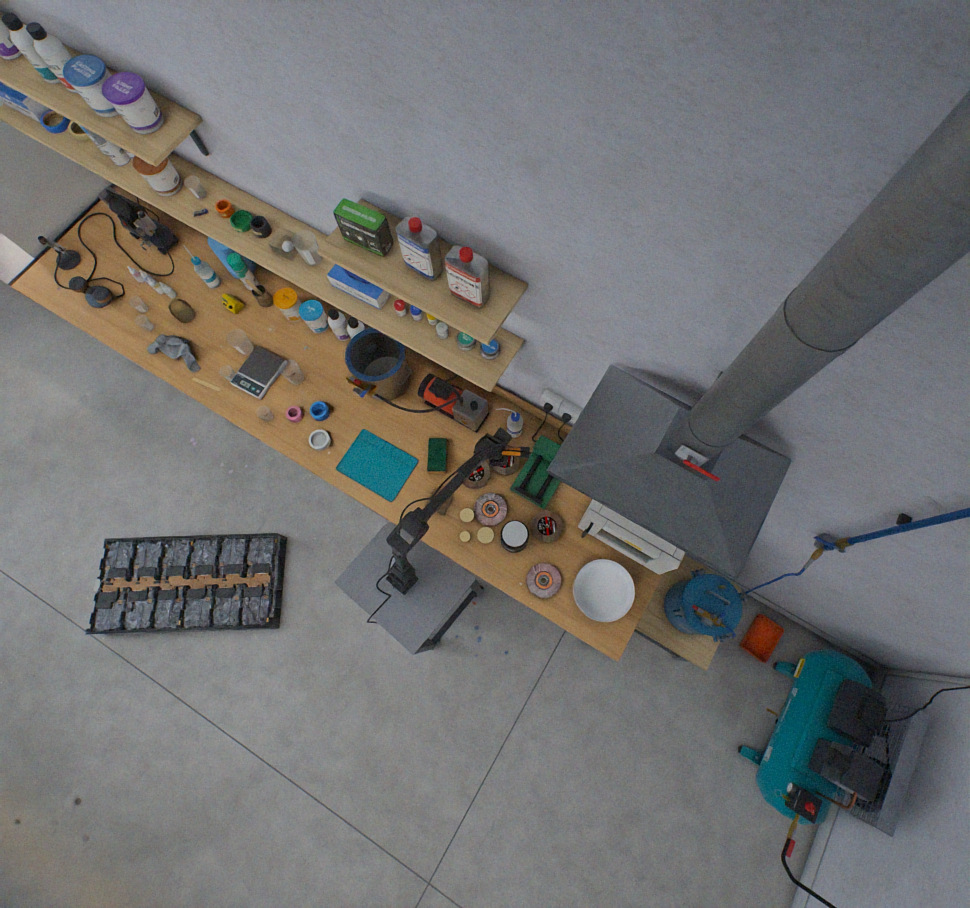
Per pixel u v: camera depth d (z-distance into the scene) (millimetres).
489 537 2258
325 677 2947
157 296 2626
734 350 1380
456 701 2912
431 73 1147
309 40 1258
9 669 2962
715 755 2834
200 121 1829
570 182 1197
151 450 3337
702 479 1373
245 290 2636
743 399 1018
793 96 819
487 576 2227
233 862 2694
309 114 1494
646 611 2628
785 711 2621
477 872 2680
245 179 2046
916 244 602
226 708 2901
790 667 2804
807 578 2414
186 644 2998
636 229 1210
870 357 1162
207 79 1619
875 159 832
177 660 2973
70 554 3146
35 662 2972
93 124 1804
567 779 2800
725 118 899
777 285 1132
